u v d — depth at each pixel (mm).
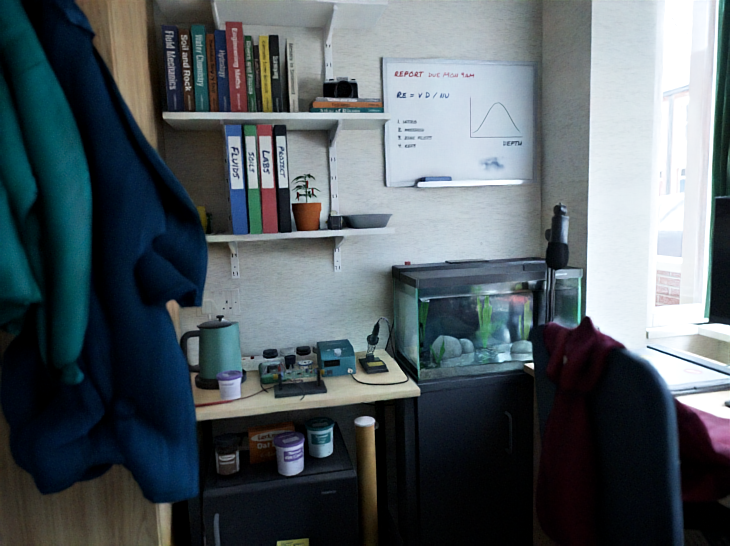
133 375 1110
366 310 1908
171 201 1142
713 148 1660
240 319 1815
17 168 929
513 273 1662
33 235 974
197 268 1154
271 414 1879
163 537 1308
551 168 1918
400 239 1903
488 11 1871
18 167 930
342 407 1933
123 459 1128
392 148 1846
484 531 1752
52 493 1089
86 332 1062
